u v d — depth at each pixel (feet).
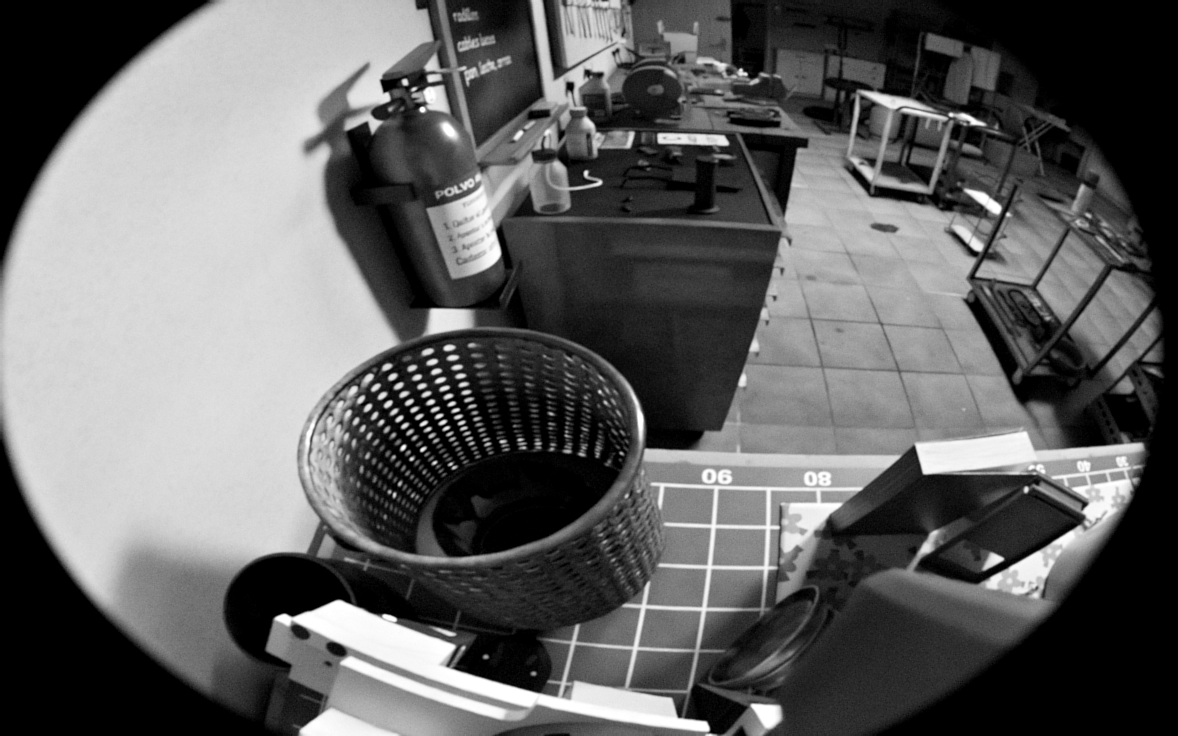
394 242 1.879
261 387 1.242
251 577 0.862
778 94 4.838
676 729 0.257
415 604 1.210
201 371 1.010
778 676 0.751
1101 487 1.135
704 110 4.653
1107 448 1.273
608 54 6.932
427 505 1.314
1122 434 3.370
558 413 1.127
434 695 0.283
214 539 0.989
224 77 0.814
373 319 1.829
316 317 1.480
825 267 6.859
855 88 10.527
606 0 4.733
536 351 0.864
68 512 0.559
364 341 1.781
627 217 2.606
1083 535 0.917
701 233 2.513
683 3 9.339
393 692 0.278
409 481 1.165
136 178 0.699
